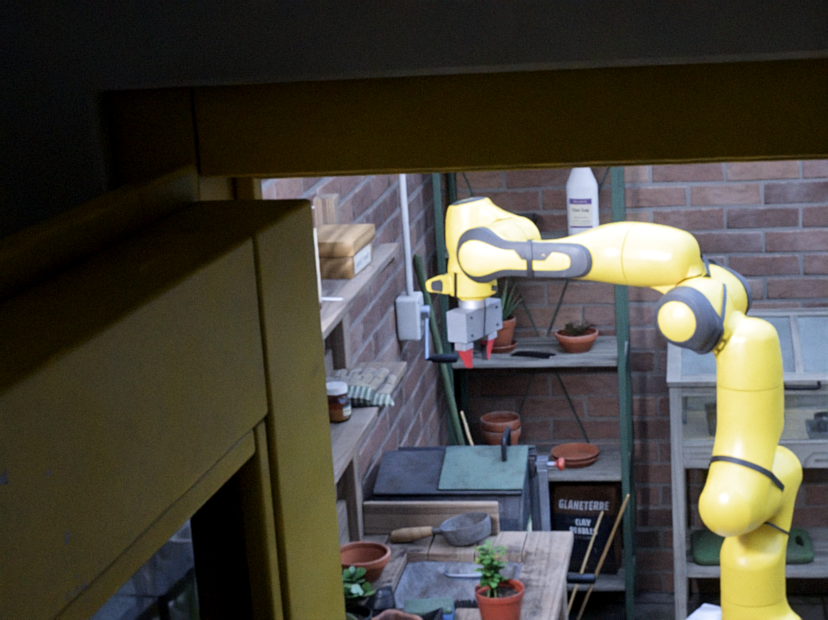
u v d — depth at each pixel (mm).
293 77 805
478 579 3423
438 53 790
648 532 5223
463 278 2966
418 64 793
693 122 798
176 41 810
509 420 5082
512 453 3828
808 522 5128
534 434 5204
